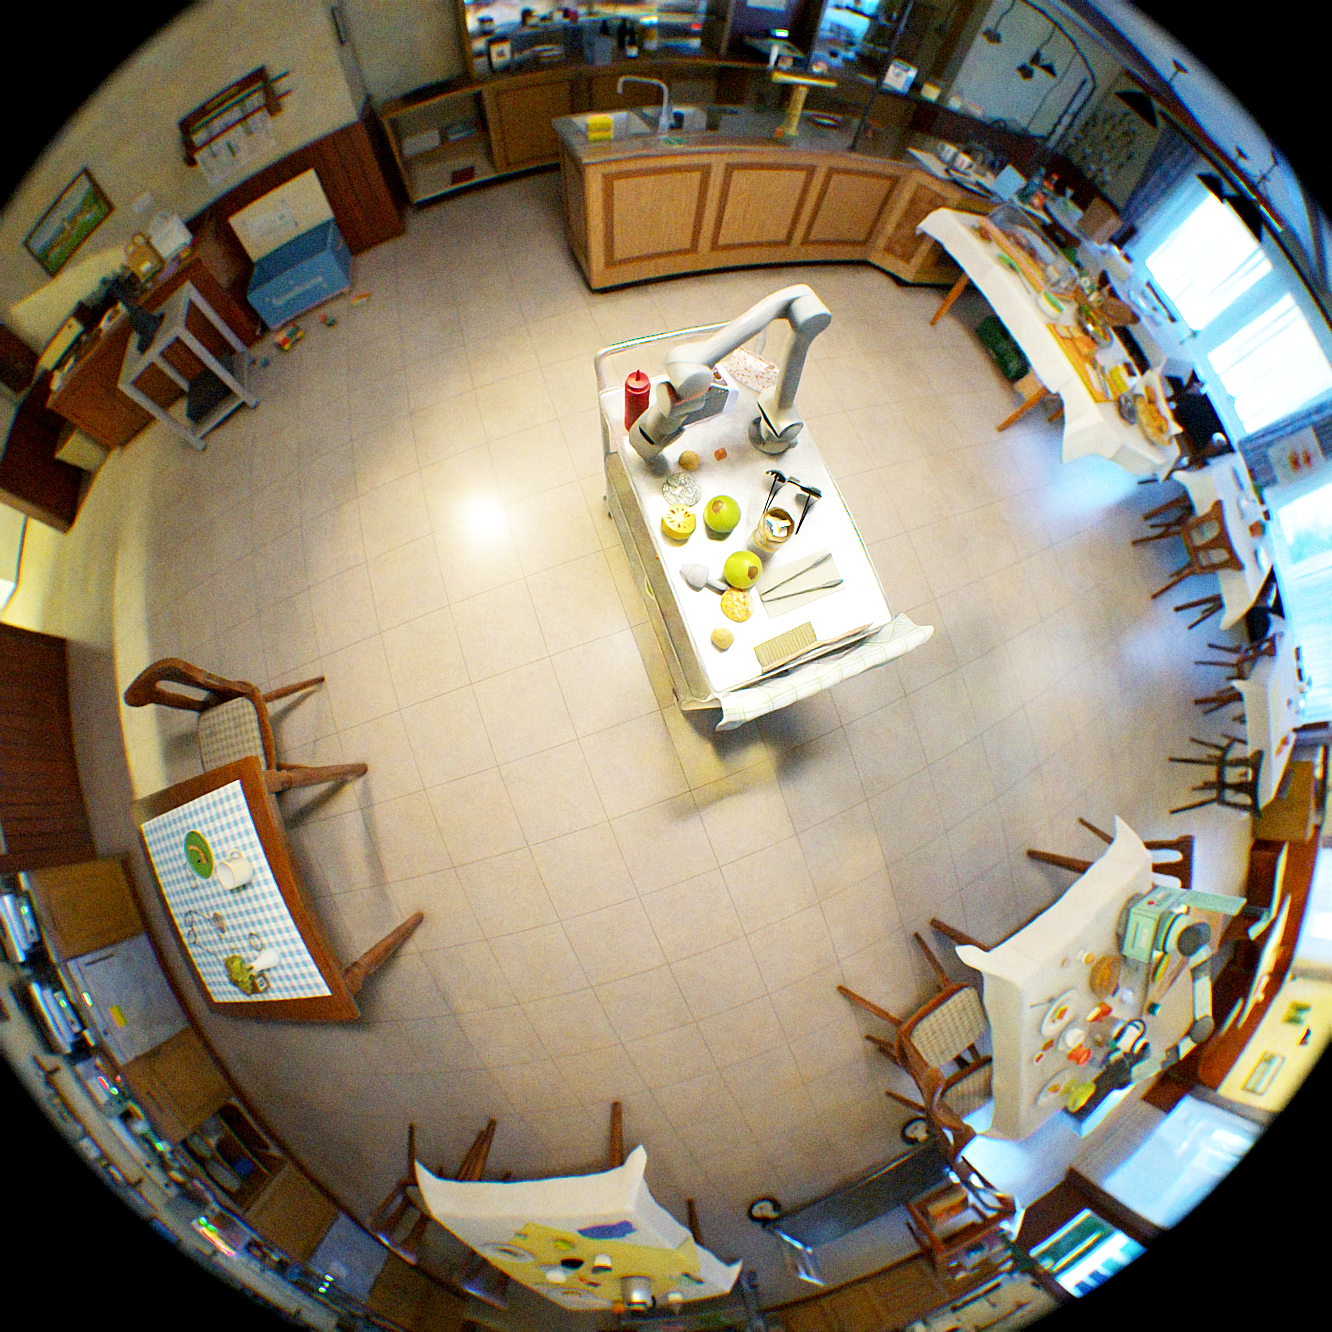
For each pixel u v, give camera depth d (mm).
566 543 1930
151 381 1622
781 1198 1388
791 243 2047
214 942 873
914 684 1928
